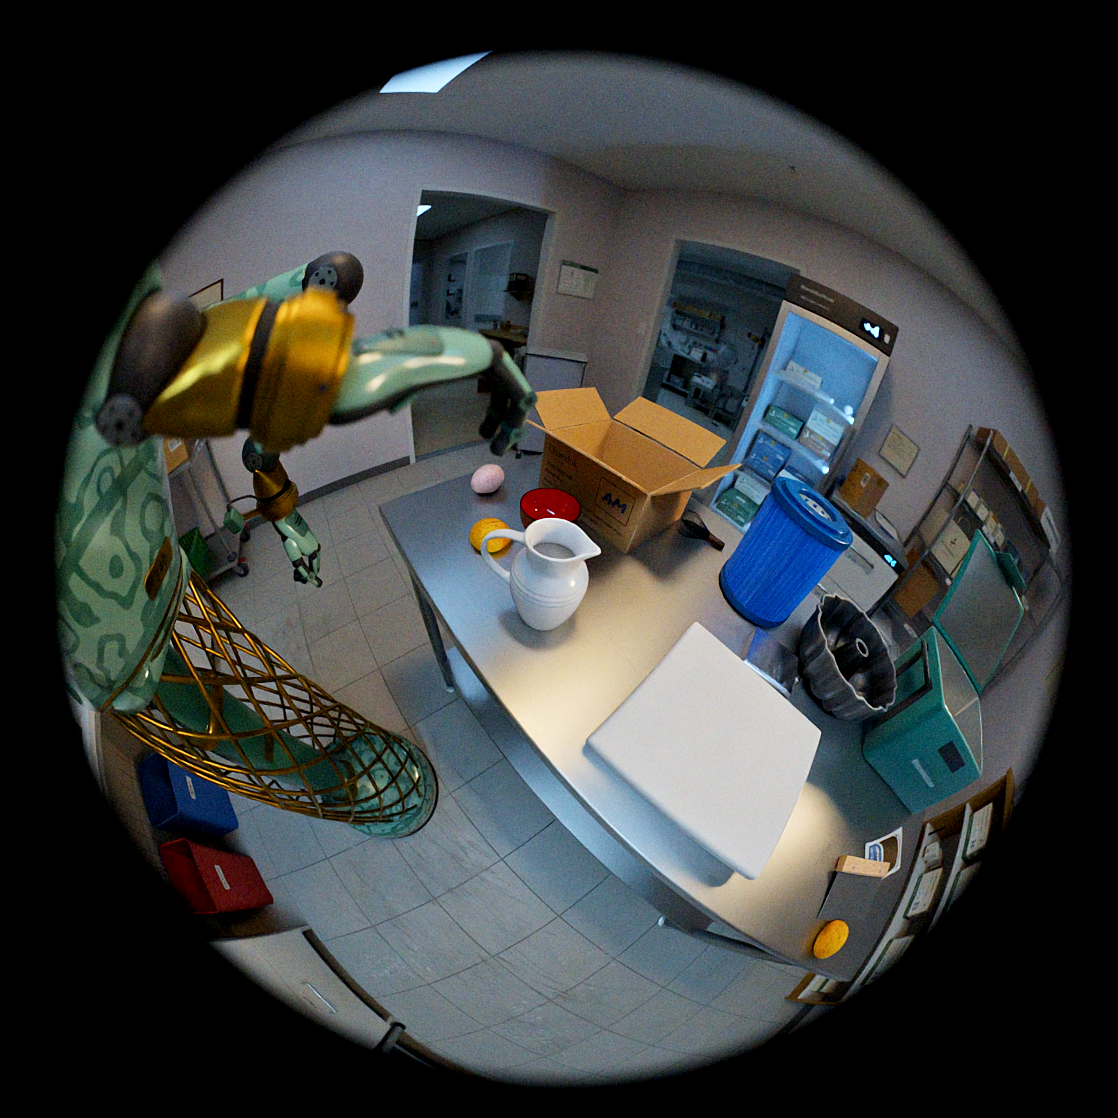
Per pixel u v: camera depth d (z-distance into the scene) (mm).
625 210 1544
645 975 430
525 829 862
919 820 192
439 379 115
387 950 382
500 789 952
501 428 191
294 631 1166
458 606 458
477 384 3976
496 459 2475
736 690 387
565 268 1845
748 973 330
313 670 1075
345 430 1713
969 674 236
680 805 275
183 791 272
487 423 191
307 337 56
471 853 764
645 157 775
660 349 5332
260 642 334
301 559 341
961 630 268
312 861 542
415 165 611
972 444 587
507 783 972
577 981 419
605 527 606
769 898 194
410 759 818
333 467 1807
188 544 1018
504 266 3544
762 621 508
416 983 297
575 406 670
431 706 1119
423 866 687
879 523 1199
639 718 347
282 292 131
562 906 665
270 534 1529
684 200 1183
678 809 271
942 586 1048
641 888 596
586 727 366
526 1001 326
